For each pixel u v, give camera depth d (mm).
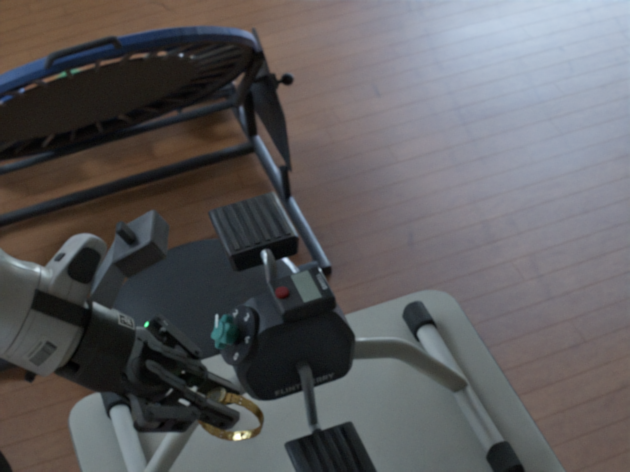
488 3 3686
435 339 1575
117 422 1522
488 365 1572
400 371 1580
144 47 2320
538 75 3367
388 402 1542
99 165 3242
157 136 3315
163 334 1150
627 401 2454
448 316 1647
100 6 3907
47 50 3731
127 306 2083
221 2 3839
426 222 2938
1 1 4020
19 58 3714
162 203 3092
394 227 2936
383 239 2907
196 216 3039
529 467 1440
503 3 3679
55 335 1031
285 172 2936
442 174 3071
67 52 2208
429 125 3233
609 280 2727
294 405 1554
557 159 3075
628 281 2718
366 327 1646
